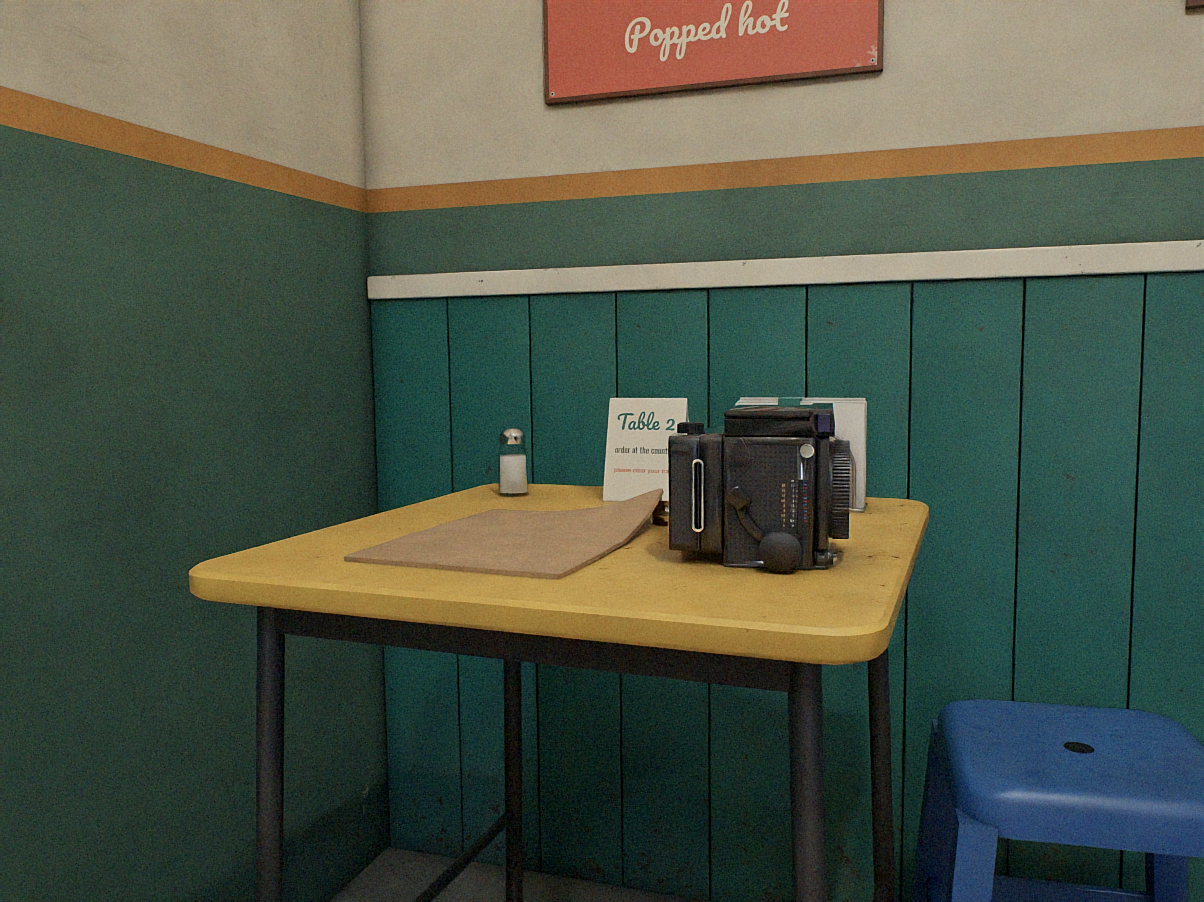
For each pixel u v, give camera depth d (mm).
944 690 1439
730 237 1485
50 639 1084
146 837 1225
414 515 1109
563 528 977
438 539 932
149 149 1208
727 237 1486
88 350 1126
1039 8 1322
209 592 825
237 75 1360
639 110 1511
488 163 1600
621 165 1529
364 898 1617
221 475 1343
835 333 1439
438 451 1669
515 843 1381
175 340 1256
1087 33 1307
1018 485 1389
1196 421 1300
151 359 1218
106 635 1159
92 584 1138
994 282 1363
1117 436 1332
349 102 1623
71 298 1102
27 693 1058
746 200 1471
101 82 1138
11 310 1031
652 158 1512
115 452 1166
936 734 1241
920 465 1419
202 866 1322
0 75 1015
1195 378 1296
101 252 1141
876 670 1155
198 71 1288
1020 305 1355
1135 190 1306
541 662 773
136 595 1202
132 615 1196
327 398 1577
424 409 1670
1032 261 1337
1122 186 1310
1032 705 1220
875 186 1411
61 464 1094
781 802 1536
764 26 1427
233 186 1355
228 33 1341
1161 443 1316
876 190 1411
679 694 1573
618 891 1627
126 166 1174
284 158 1463
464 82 1600
